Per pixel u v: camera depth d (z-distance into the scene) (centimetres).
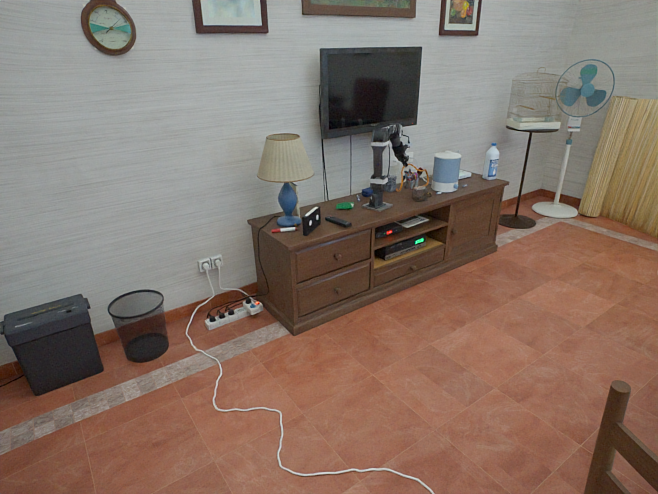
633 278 288.3
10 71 171.9
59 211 197.7
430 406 189.1
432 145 327.5
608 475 76.6
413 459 165.2
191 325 246.4
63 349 196.1
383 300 267.2
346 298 252.9
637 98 350.8
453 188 284.2
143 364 216.8
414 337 233.2
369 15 253.9
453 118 330.6
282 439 174.4
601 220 382.6
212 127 225.4
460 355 219.6
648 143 348.5
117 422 183.1
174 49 202.2
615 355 217.7
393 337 233.3
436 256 289.2
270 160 214.7
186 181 227.3
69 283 211.1
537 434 174.6
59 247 202.9
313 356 219.9
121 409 189.8
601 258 315.5
